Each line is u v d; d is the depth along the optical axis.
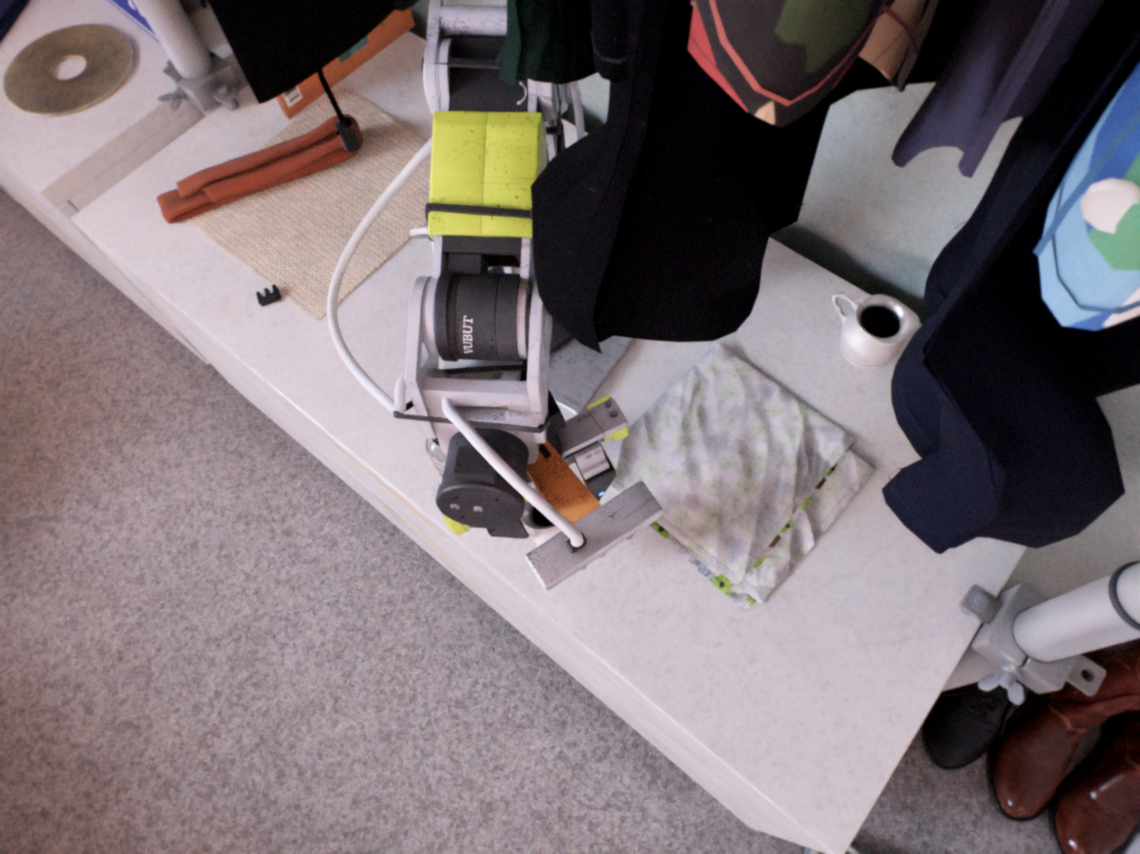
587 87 0.981
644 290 0.342
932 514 0.288
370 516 1.359
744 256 0.312
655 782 1.158
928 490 0.282
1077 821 1.078
